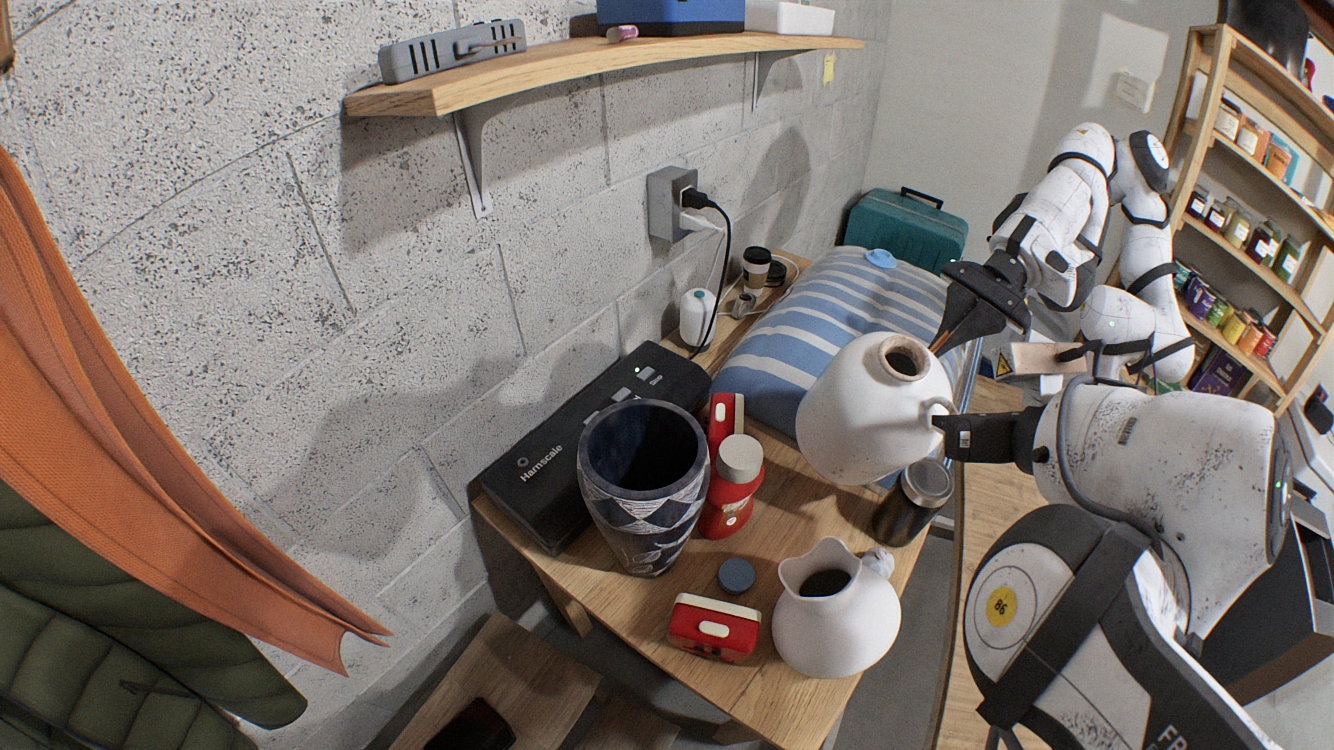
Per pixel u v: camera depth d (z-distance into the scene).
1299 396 0.522
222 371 0.327
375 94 0.273
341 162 0.344
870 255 0.847
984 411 0.831
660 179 0.683
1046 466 0.226
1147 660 0.077
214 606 0.310
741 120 0.840
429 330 0.514
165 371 0.277
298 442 0.424
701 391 0.754
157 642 0.281
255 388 0.366
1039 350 0.261
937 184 1.572
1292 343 0.570
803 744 0.424
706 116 0.740
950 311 0.492
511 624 0.787
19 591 0.133
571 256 0.652
